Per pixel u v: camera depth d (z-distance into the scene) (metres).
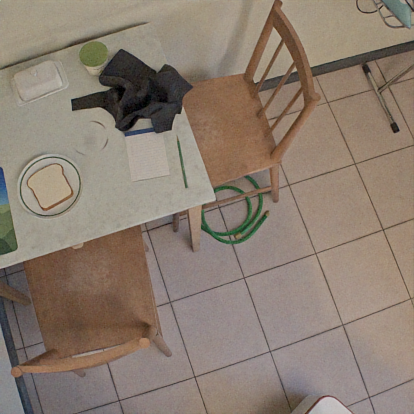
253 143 1.926
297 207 2.339
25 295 2.174
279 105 2.471
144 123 1.637
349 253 2.277
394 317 2.199
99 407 2.106
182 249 2.287
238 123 1.948
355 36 2.301
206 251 2.284
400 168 2.384
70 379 2.137
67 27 1.672
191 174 1.591
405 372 2.134
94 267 1.805
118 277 1.795
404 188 2.357
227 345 2.175
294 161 2.394
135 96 1.589
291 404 2.106
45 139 1.626
